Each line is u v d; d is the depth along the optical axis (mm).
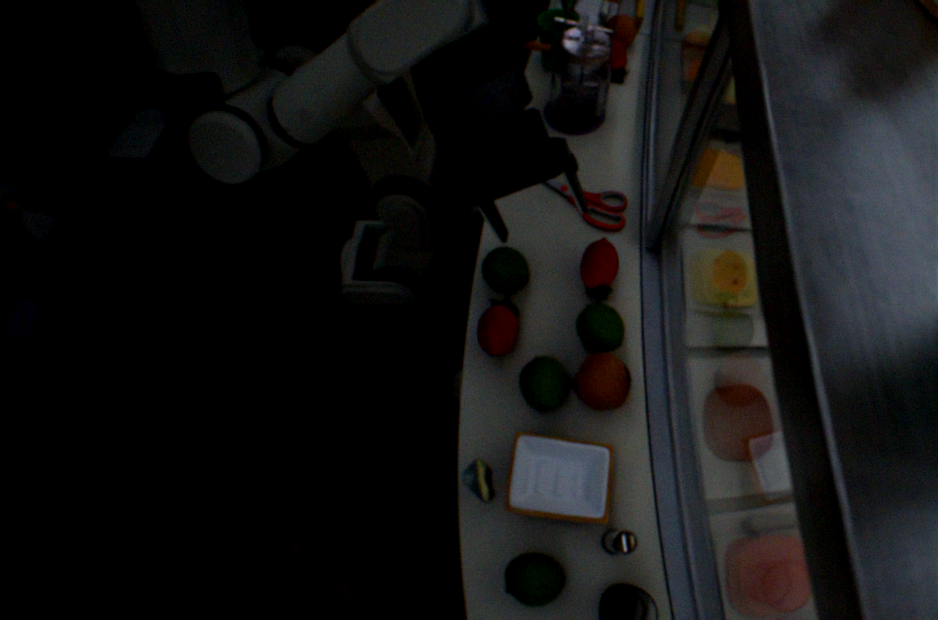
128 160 499
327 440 819
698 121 526
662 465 593
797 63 300
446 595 829
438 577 840
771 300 255
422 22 264
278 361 805
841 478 179
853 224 249
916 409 212
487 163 390
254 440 688
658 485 577
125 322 525
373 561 762
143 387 520
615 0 601
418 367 939
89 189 418
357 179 1134
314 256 732
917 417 210
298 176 1007
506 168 403
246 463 652
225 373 691
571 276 650
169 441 529
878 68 349
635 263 712
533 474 487
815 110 283
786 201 235
